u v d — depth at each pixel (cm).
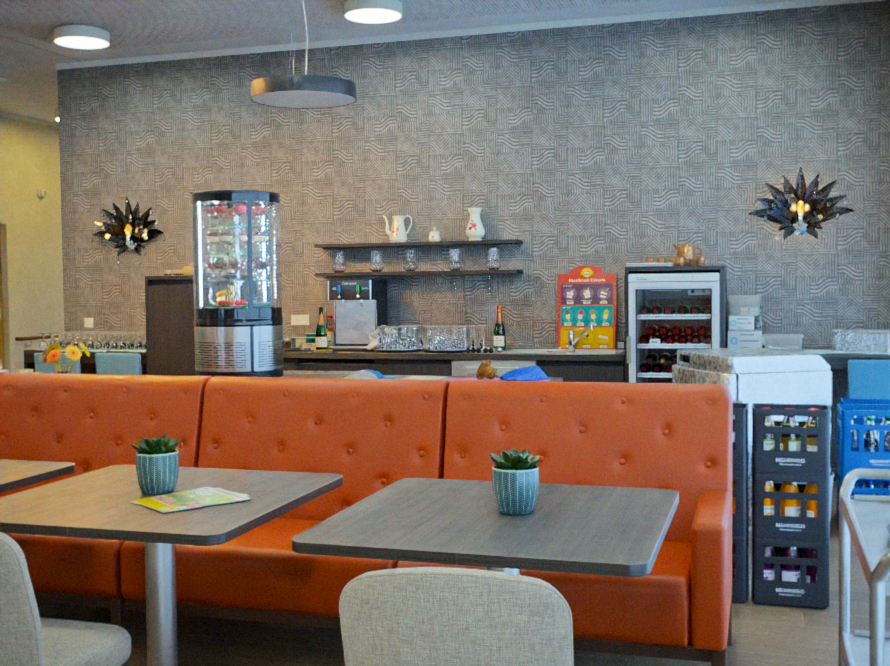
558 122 769.1
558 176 770.8
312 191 828.0
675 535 382.0
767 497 445.6
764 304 732.8
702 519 333.3
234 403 443.4
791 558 443.9
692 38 738.9
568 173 768.6
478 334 793.8
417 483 337.4
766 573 448.4
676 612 330.5
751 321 701.5
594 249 765.5
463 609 195.4
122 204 878.5
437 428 416.1
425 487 330.6
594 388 402.7
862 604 448.3
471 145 788.9
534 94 773.3
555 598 195.3
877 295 711.2
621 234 759.4
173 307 801.0
